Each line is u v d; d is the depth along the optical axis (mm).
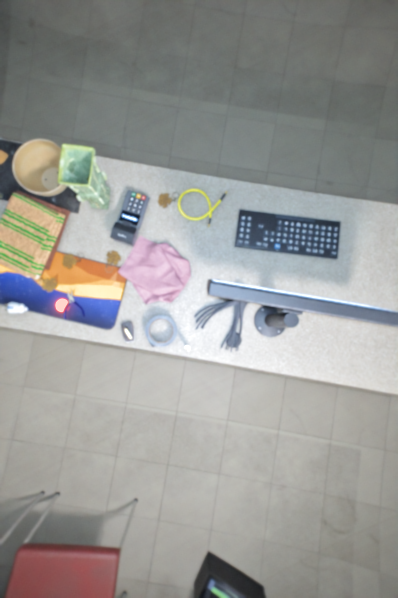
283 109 2406
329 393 2291
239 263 1395
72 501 2251
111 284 1386
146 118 2402
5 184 1412
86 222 1404
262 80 2417
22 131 2395
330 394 2291
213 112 2405
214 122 2401
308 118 2402
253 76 2419
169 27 2439
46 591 1760
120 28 2437
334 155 2387
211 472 2262
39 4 2443
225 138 2394
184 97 2410
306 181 2377
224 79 2418
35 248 1346
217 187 1413
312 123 2400
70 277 1387
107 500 2251
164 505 2249
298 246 1376
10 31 2433
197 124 2400
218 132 2397
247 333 1378
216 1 2448
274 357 1372
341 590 2224
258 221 1393
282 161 2384
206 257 1396
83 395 2290
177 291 1370
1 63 2421
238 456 2267
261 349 1374
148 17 2442
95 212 1407
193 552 2233
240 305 1324
